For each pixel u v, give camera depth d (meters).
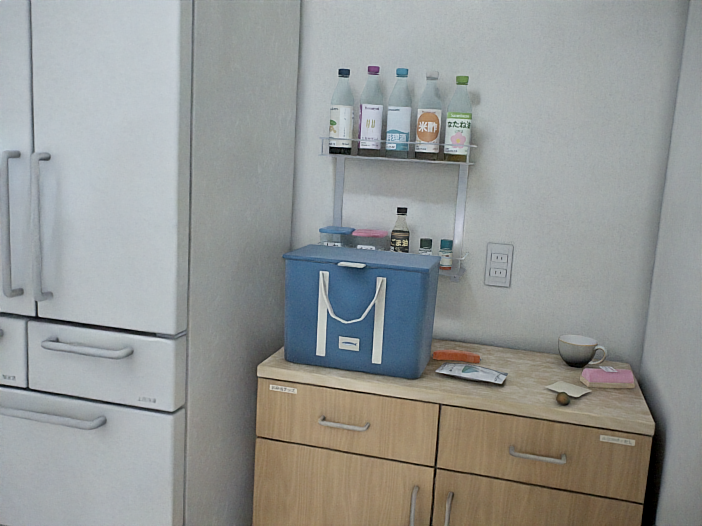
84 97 1.534
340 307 1.783
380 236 2.070
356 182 2.186
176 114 1.483
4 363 1.698
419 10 2.059
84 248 1.591
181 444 1.648
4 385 1.729
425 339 1.790
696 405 1.361
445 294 2.163
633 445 1.589
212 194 1.671
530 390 1.739
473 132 2.069
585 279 2.046
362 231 2.106
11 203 1.625
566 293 2.066
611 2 1.921
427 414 1.709
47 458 1.706
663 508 1.560
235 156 1.776
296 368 1.806
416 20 2.065
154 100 1.490
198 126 1.571
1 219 1.576
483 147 2.067
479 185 2.087
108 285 1.588
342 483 1.798
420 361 1.771
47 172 1.587
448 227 2.130
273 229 2.084
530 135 2.027
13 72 1.572
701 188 1.502
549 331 2.095
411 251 2.172
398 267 1.725
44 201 1.600
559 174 2.022
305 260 1.791
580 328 2.070
